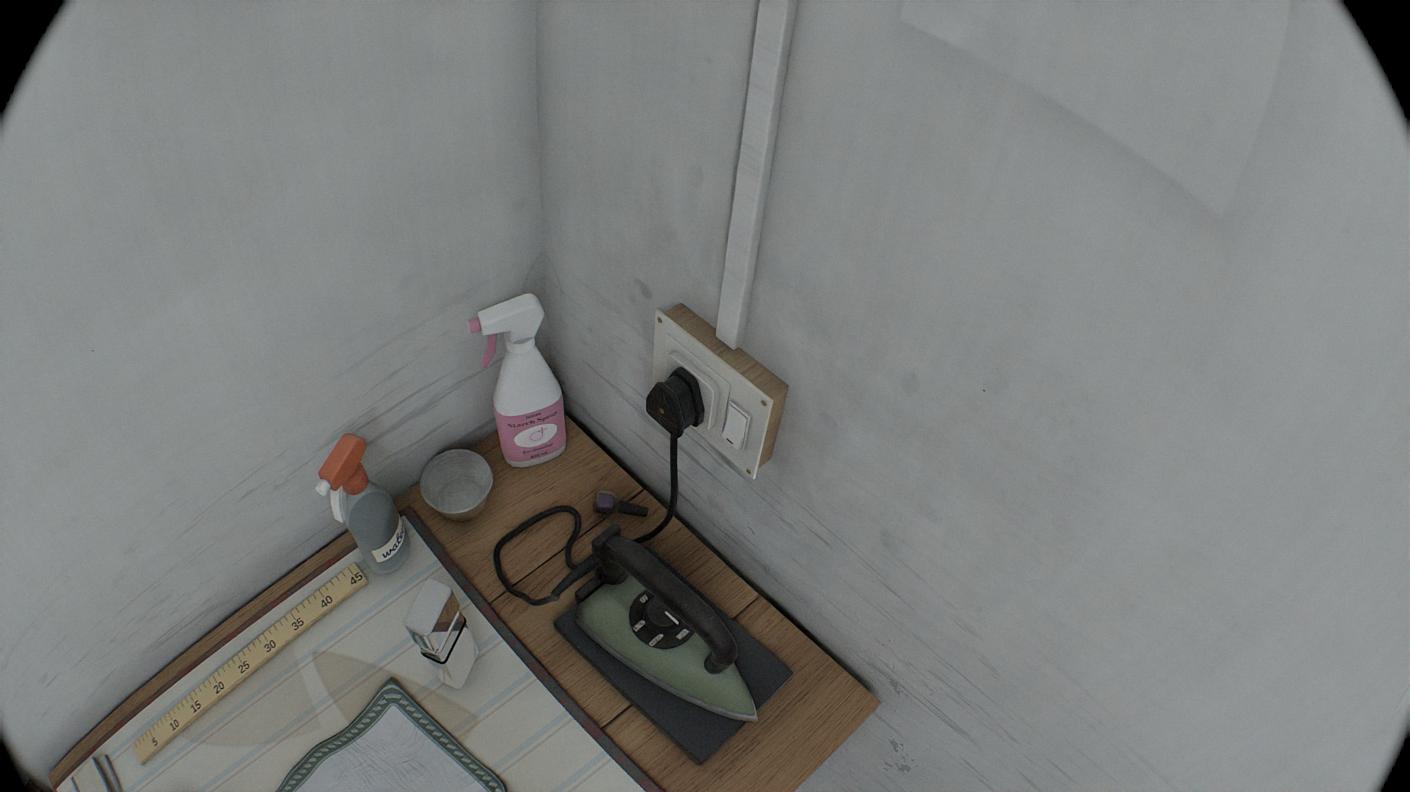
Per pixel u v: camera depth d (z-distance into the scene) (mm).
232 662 743
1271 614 384
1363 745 302
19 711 470
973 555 615
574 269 860
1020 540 562
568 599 877
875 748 954
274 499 783
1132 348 402
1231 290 326
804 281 597
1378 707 286
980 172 423
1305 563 346
